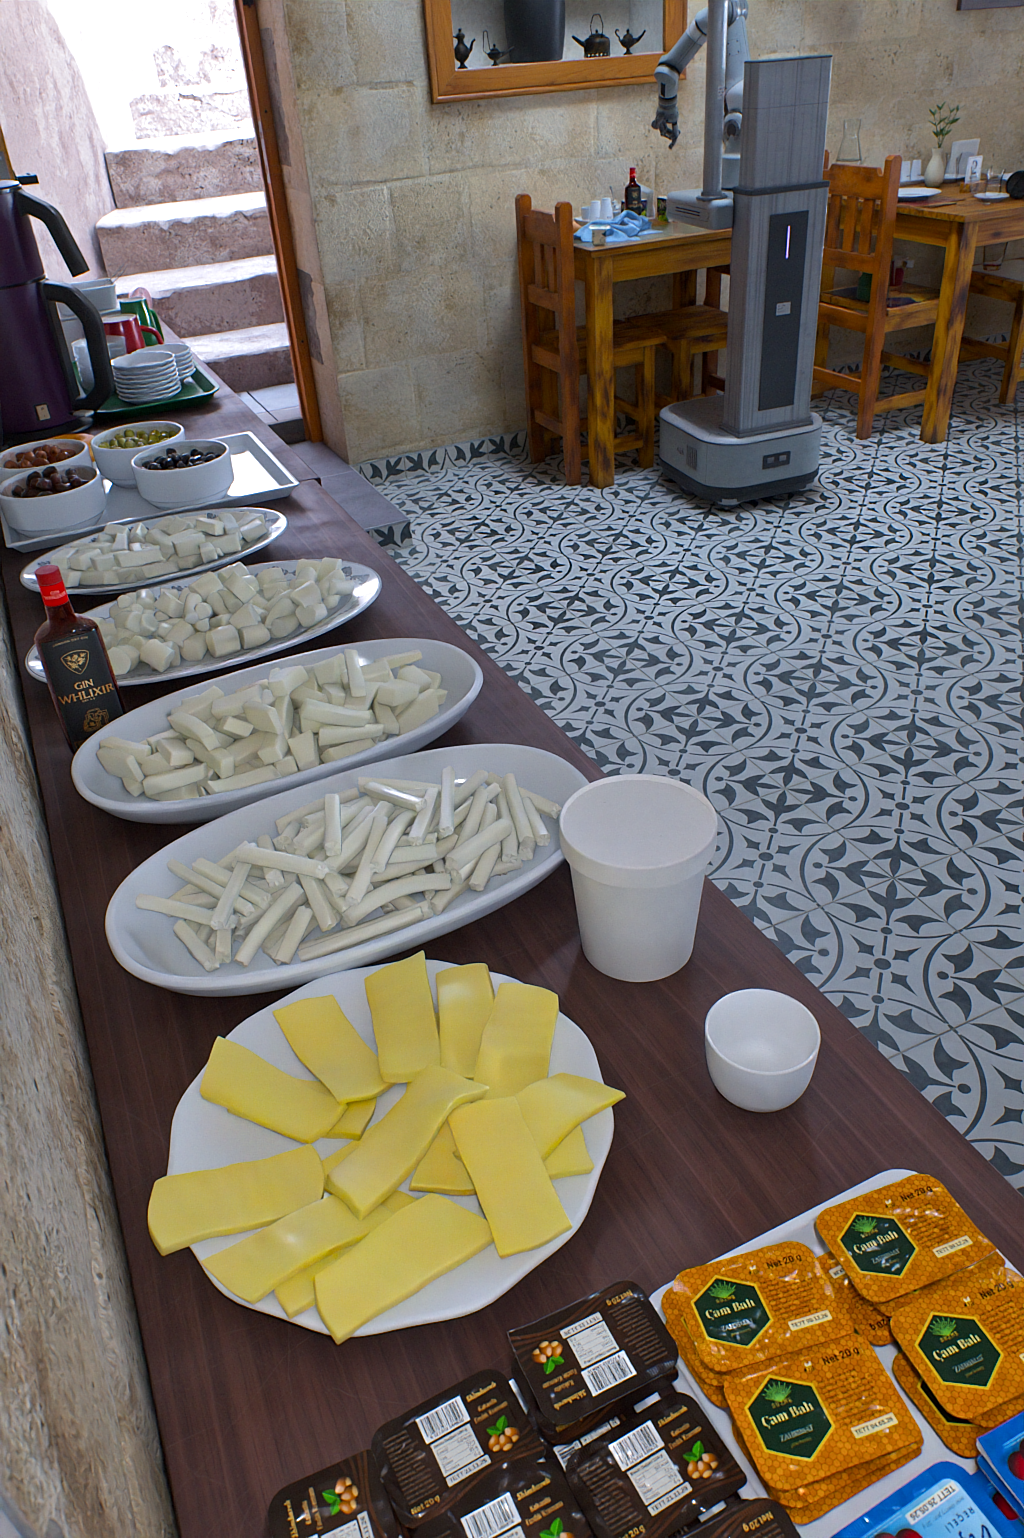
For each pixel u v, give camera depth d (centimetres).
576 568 326.3
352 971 71.8
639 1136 62.7
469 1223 55.8
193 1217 56.6
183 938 74.0
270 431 181.0
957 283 365.5
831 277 424.5
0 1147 39.3
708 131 304.0
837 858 208.7
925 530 333.2
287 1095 63.8
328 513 147.9
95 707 97.6
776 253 314.2
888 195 358.5
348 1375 52.4
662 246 343.3
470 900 79.5
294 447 413.1
